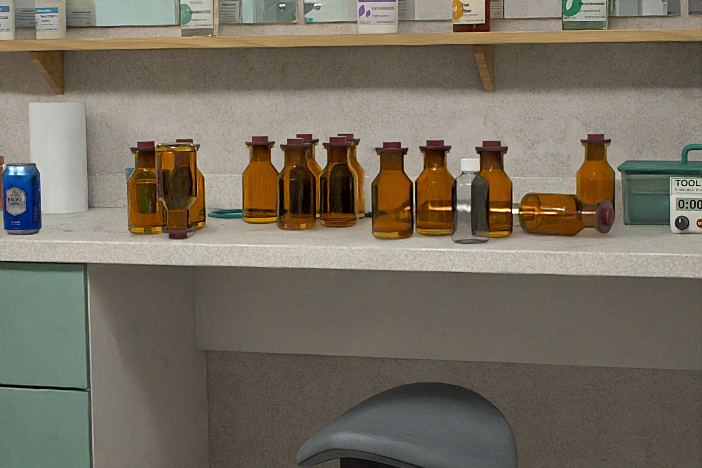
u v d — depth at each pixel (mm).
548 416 3043
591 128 2963
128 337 2841
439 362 3091
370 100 3074
